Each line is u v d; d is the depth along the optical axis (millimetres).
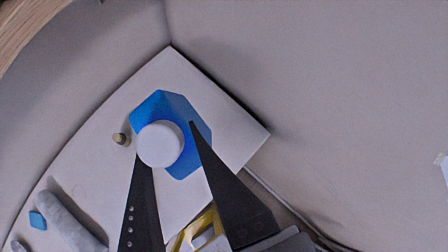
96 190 473
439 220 160
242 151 532
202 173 510
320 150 437
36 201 365
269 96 447
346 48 201
